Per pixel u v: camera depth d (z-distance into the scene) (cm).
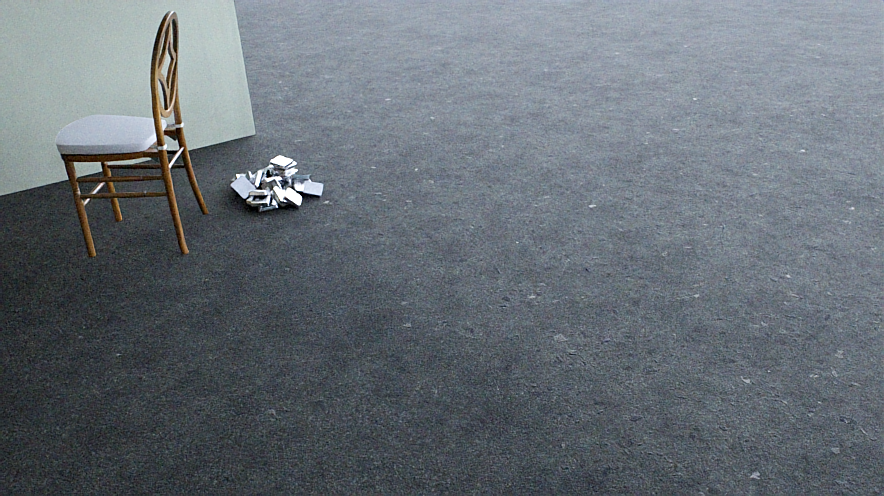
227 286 276.5
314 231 315.1
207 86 401.5
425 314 255.6
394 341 242.0
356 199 343.3
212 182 366.4
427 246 300.0
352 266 287.2
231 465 194.8
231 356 237.4
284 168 354.8
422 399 215.8
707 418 205.4
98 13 356.1
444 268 283.6
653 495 181.7
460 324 249.6
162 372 231.2
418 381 223.2
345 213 330.1
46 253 304.4
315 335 246.4
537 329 245.6
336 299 266.1
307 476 190.5
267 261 292.8
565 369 226.3
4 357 241.1
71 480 192.3
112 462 197.4
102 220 330.9
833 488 182.4
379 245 302.0
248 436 204.3
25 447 203.7
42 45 346.7
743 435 199.2
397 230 313.6
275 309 261.4
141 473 193.5
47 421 212.8
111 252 303.5
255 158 394.2
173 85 297.8
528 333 243.7
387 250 298.0
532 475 188.4
